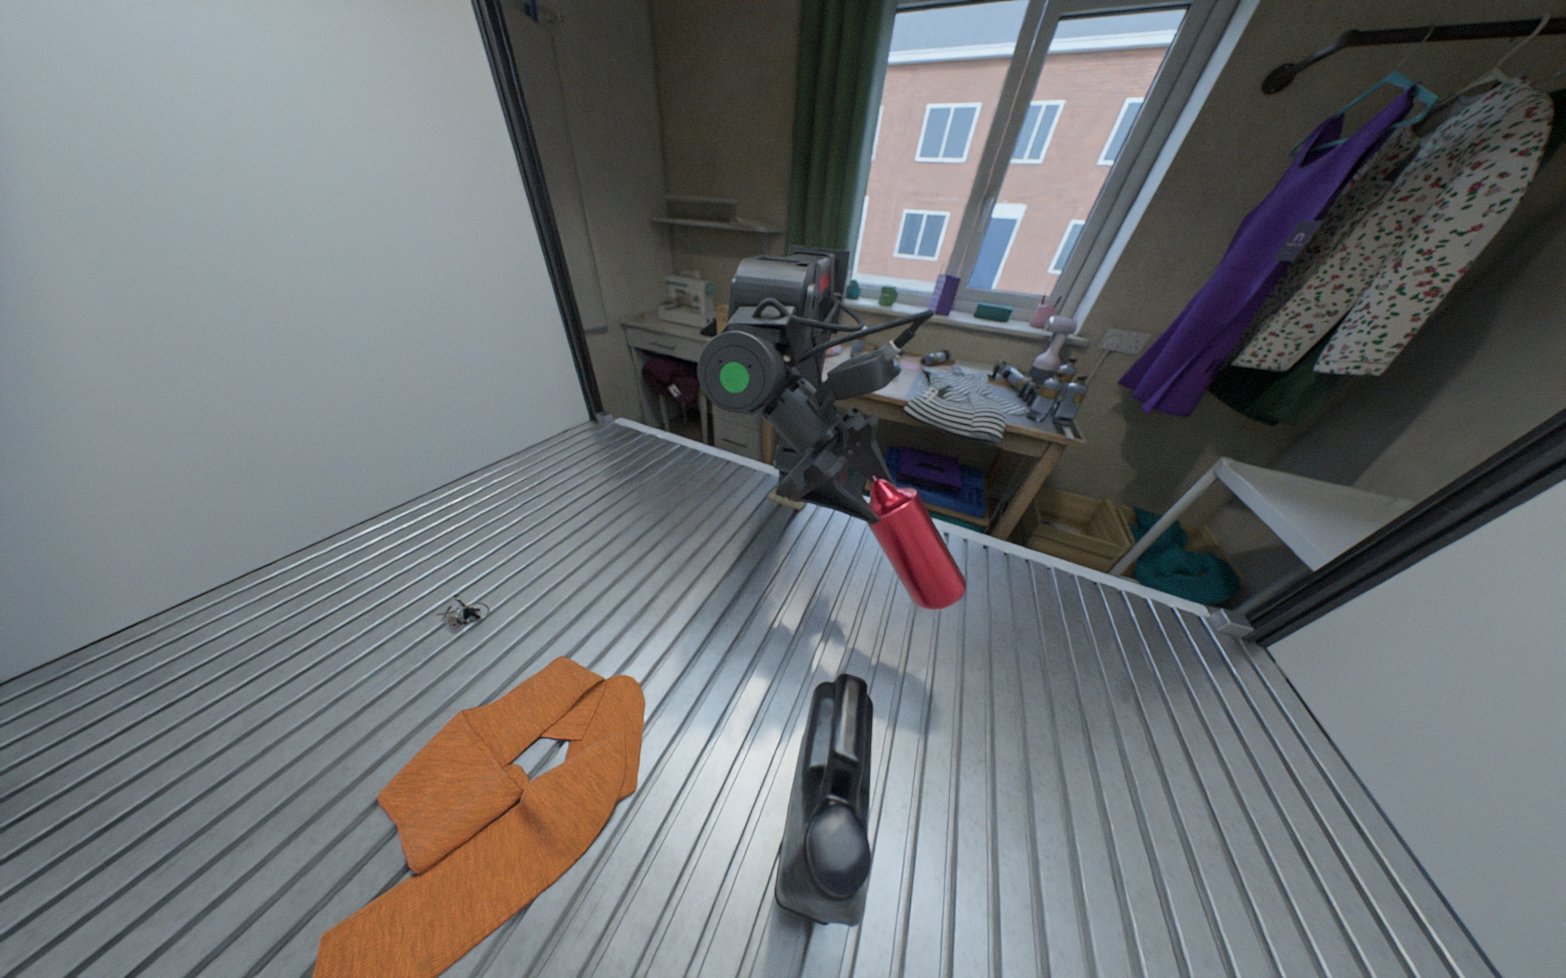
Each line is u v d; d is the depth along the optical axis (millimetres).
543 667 438
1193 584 1339
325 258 490
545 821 312
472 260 635
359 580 522
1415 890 334
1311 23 985
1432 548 405
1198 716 456
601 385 2025
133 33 347
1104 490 1812
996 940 296
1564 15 851
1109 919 305
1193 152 1177
